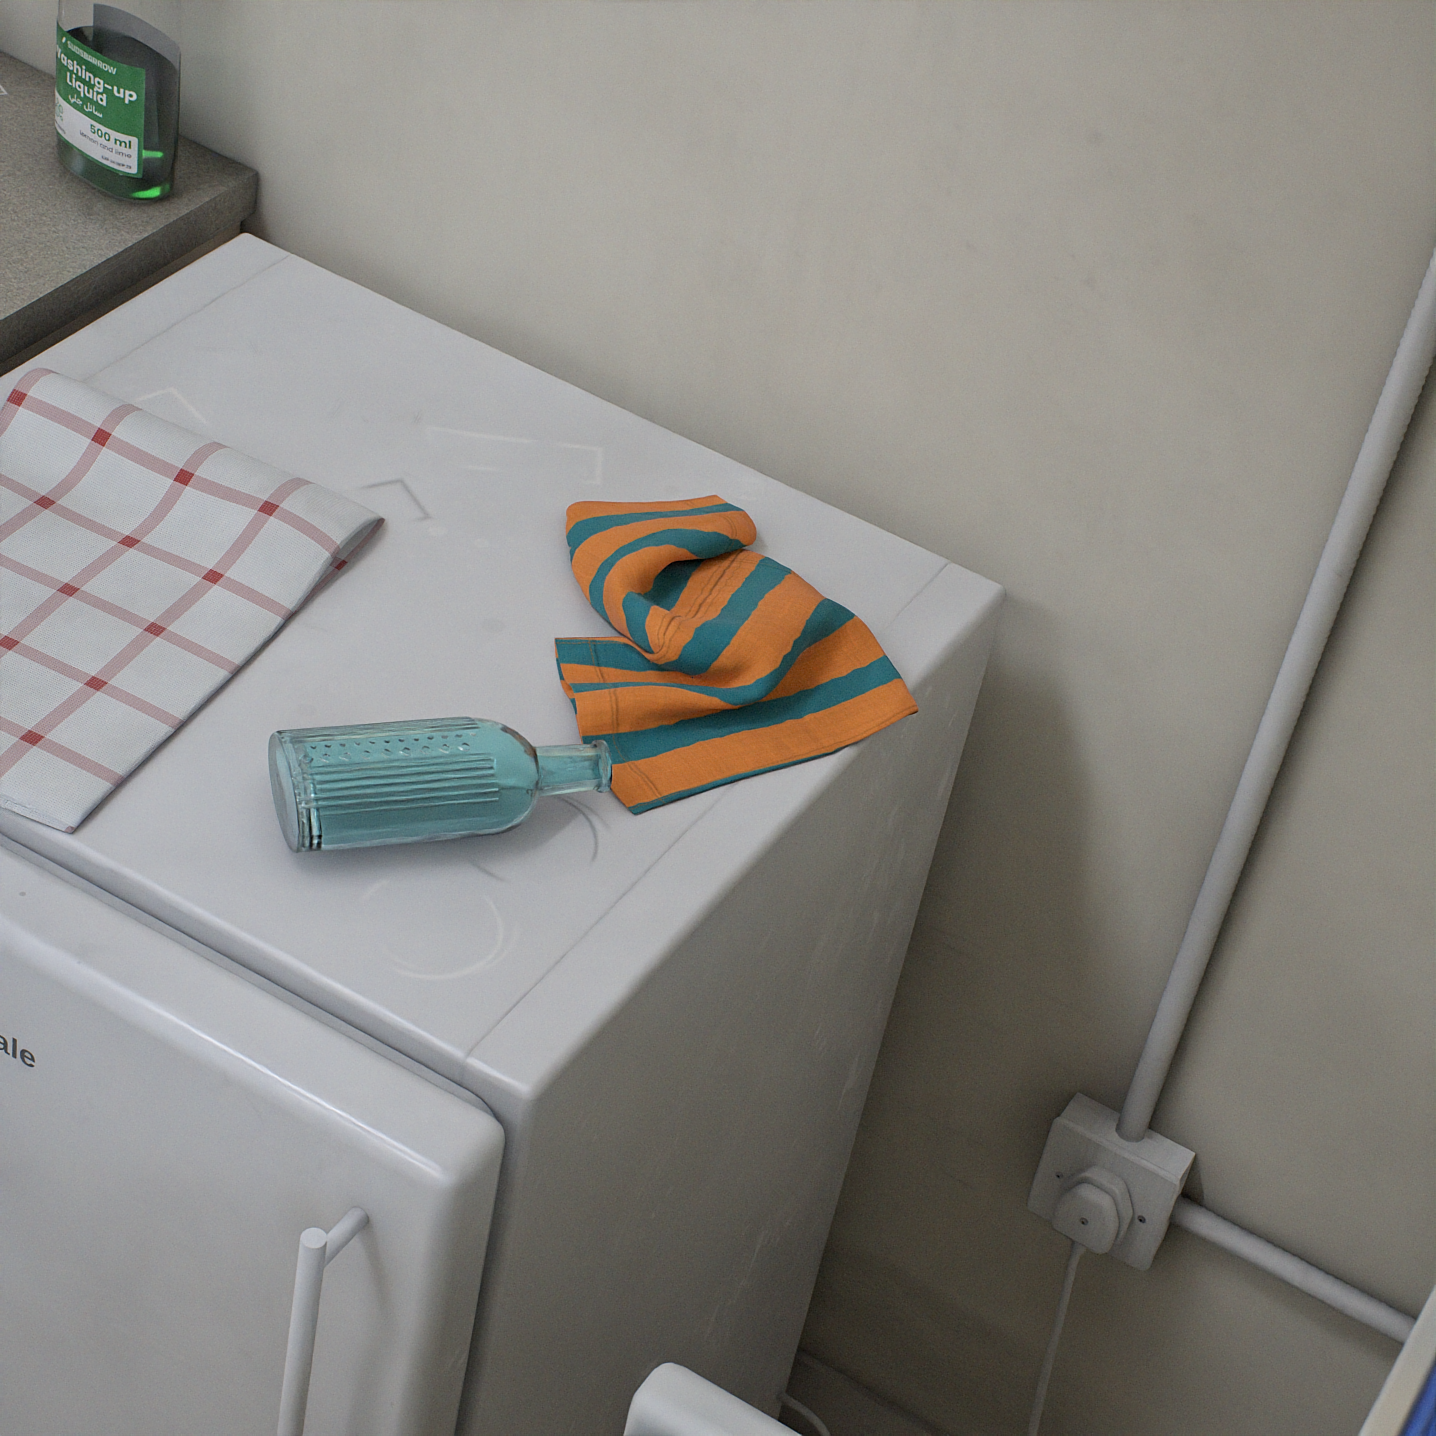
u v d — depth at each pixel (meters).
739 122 1.726
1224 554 1.705
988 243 1.682
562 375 1.888
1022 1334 2.115
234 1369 1.475
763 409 1.820
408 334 1.830
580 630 1.631
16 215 1.841
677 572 1.662
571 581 1.664
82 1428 1.575
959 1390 2.179
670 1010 1.493
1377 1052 1.830
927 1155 2.074
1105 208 1.634
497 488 1.721
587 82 1.766
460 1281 1.383
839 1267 2.179
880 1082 2.061
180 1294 1.467
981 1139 2.039
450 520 1.689
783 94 1.702
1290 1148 1.903
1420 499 1.626
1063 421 1.715
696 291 1.802
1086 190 1.634
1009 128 1.639
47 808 1.446
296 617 1.600
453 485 1.716
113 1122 1.422
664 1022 1.492
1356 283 1.581
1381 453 1.601
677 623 1.576
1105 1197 1.931
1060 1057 1.964
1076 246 1.654
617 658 1.611
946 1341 2.159
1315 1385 1.996
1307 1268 1.931
